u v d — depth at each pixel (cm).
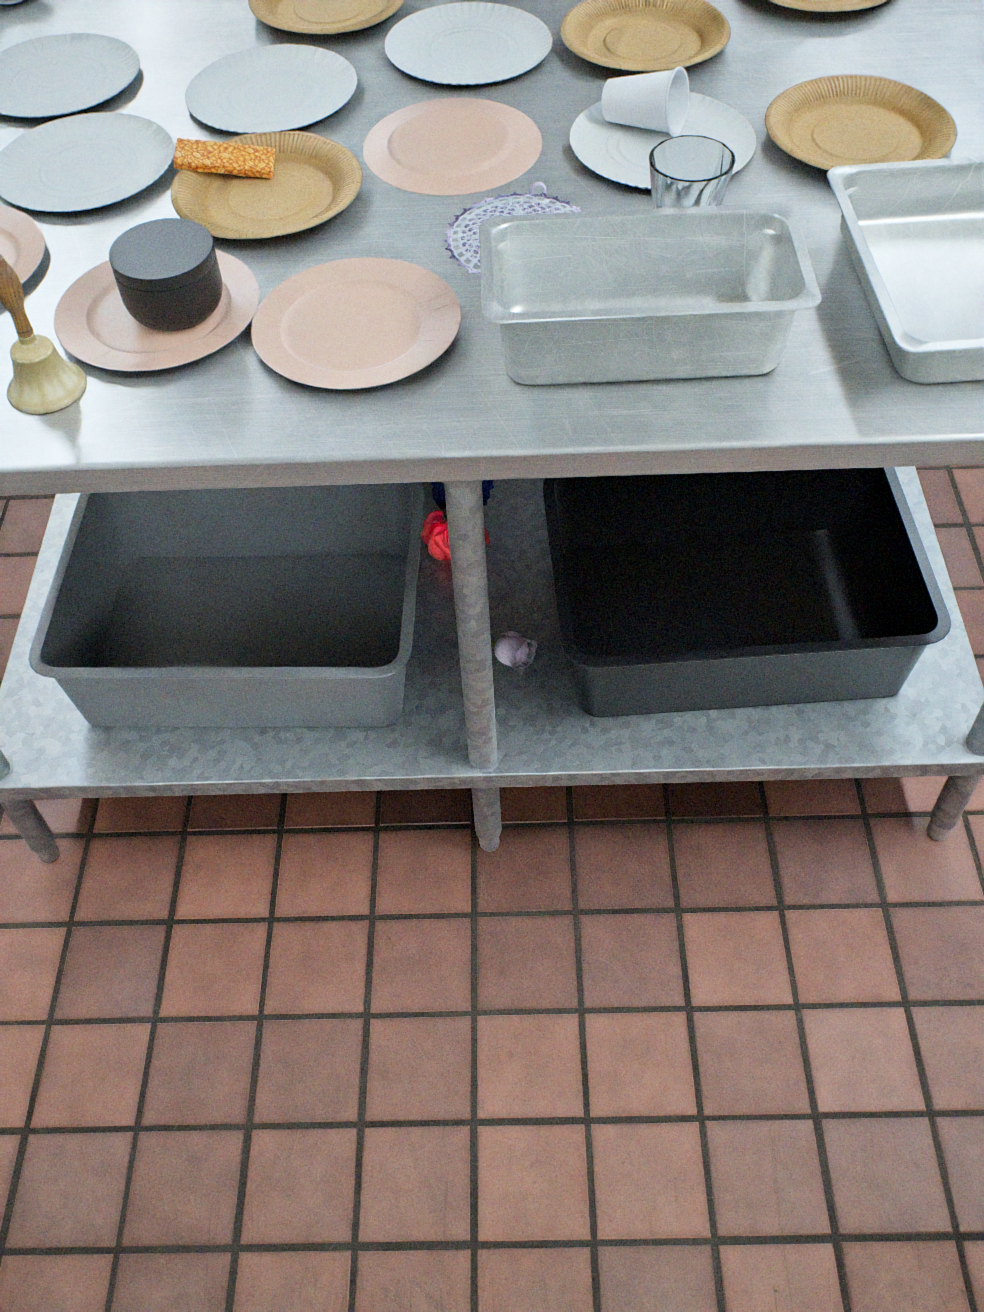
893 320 122.4
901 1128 168.8
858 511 197.2
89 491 126.2
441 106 161.5
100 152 158.9
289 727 182.5
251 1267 161.2
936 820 190.6
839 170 138.7
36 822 189.6
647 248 130.8
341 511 195.2
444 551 199.2
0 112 164.6
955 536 233.9
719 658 167.2
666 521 198.4
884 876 191.7
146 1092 175.7
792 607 192.3
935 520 236.6
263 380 130.4
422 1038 178.9
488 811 185.9
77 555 185.7
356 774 177.1
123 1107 174.6
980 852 193.6
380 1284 159.5
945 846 194.5
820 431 122.4
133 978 186.2
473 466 123.8
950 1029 176.8
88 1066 178.3
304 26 173.9
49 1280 161.2
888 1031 176.9
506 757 177.9
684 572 197.5
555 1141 169.4
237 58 171.4
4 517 246.9
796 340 131.0
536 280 133.4
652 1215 163.2
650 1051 176.5
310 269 140.1
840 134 154.4
